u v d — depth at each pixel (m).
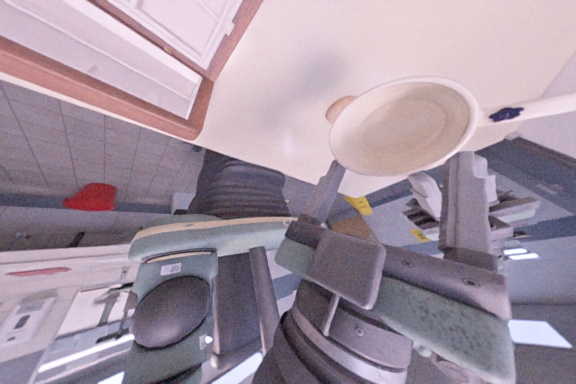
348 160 0.160
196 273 0.289
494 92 0.422
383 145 0.176
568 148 0.542
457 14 0.249
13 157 0.947
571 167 0.560
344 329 0.069
